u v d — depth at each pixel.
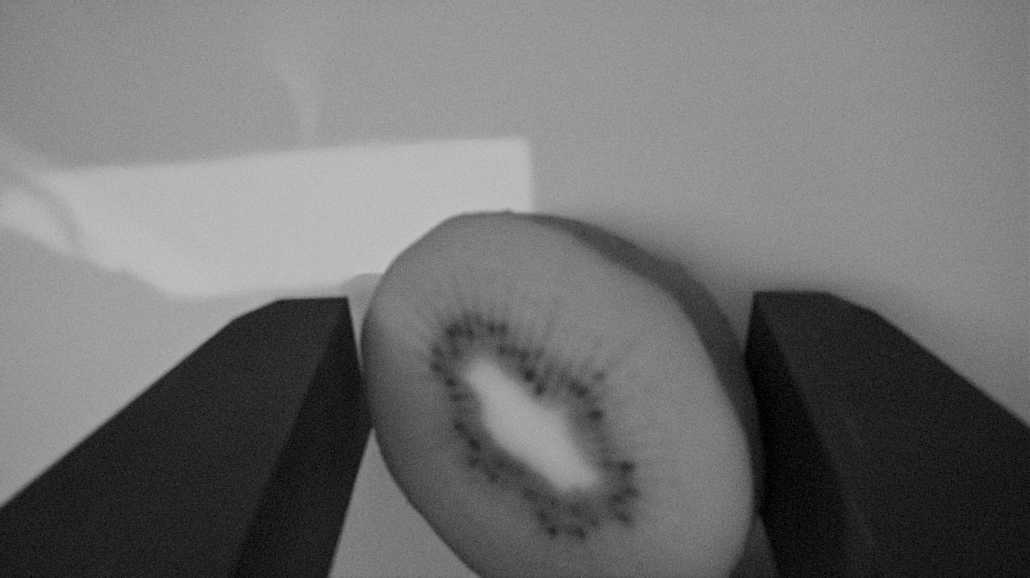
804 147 0.124
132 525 0.069
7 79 0.127
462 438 0.101
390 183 0.126
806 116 0.123
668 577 0.088
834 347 0.089
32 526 0.070
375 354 0.106
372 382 0.108
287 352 0.092
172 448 0.078
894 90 0.122
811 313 0.095
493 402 0.097
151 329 0.130
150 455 0.077
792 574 0.085
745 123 0.124
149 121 0.126
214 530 0.068
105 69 0.126
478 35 0.124
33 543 0.068
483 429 0.098
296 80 0.125
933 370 0.085
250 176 0.127
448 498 0.105
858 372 0.085
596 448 0.090
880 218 0.124
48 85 0.126
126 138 0.127
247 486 0.073
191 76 0.126
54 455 0.132
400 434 0.107
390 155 0.126
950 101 0.122
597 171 0.125
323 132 0.126
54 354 0.131
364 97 0.125
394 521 0.131
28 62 0.126
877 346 0.089
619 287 0.084
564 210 0.126
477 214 0.093
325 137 0.126
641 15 0.123
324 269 0.128
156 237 0.128
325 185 0.127
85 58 0.126
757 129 0.124
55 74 0.126
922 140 0.123
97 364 0.131
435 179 0.126
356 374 0.107
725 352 0.086
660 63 0.123
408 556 0.132
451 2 0.123
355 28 0.124
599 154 0.125
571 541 0.094
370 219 0.127
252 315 0.100
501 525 0.100
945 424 0.077
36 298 0.130
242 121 0.126
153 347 0.130
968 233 0.124
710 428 0.082
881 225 0.124
